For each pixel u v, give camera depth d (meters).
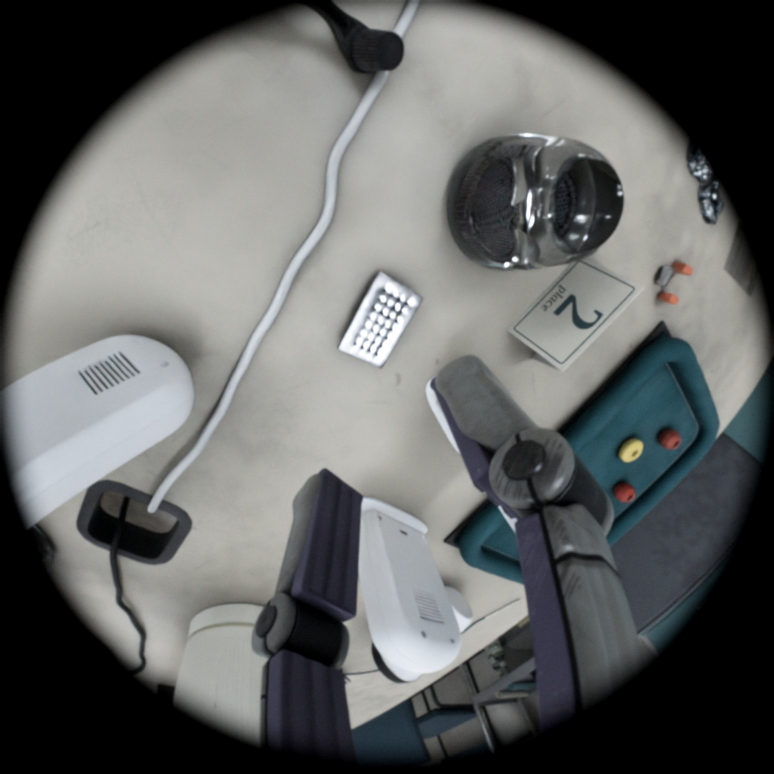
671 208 0.218
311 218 0.177
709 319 0.274
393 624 0.190
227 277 0.181
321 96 0.152
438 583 0.245
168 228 0.163
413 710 0.703
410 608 0.202
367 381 0.227
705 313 0.270
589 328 0.197
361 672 0.421
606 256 0.224
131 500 1.069
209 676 0.234
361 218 0.182
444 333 0.224
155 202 0.156
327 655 0.059
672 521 0.455
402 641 0.183
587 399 0.279
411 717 0.667
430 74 0.157
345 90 0.153
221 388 0.207
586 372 0.266
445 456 0.272
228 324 0.192
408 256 0.197
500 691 1.429
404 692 0.490
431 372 0.235
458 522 0.313
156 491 0.215
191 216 0.163
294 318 0.198
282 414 0.224
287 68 0.143
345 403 0.231
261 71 0.141
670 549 0.439
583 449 0.295
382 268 0.197
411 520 0.291
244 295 0.187
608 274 0.201
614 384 0.264
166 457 0.220
